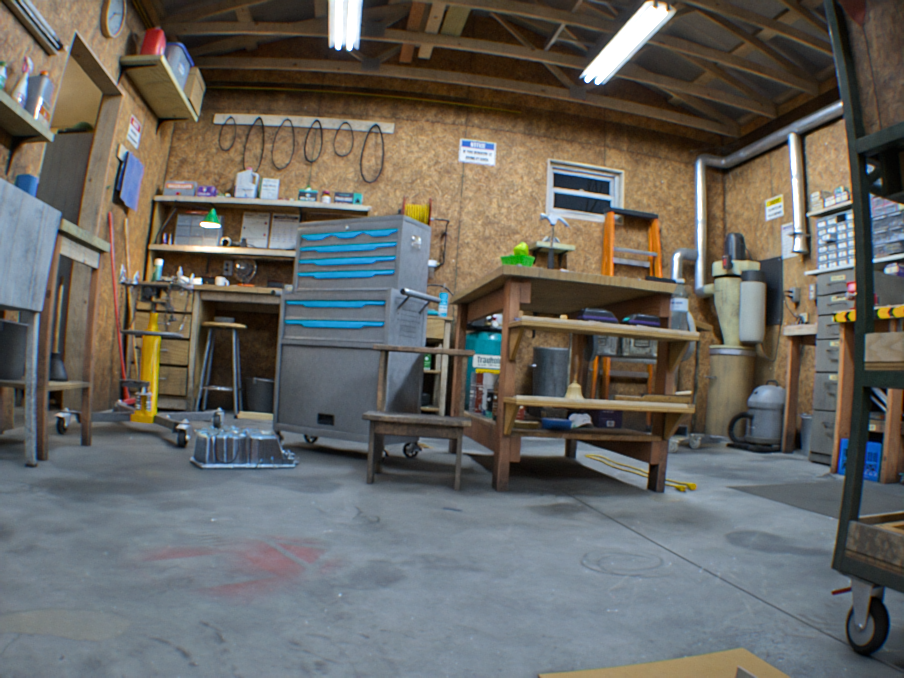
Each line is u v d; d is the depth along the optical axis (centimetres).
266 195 472.9
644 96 552.4
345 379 289.7
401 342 290.5
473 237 523.3
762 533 174.2
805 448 396.3
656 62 507.0
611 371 538.8
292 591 111.6
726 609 111.0
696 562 145.1
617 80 547.7
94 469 195.9
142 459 228.8
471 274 523.0
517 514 196.2
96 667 67.7
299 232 311.7
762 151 492.3
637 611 111.8
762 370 500.9
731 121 535.4
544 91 502.7
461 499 215.1
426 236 306.8
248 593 107.2
